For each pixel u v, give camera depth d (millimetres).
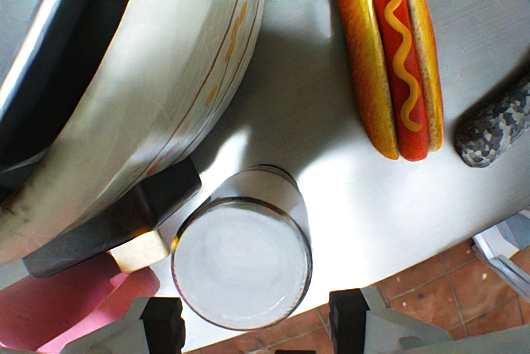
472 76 265
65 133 105
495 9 256
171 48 109
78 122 104
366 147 280
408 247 287
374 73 231
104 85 101
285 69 277
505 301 1094
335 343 113
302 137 283
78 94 145
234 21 153
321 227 290
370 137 251
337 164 283
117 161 120
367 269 292
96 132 105
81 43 122
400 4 220
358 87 246
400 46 222
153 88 112
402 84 226
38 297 211
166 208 186
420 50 227
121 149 117
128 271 225
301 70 276
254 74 280
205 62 138
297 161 285
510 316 1096
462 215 280
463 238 282
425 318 1121
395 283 1113
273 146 285
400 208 283
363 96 244
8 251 120
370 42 228
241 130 286
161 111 122
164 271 307
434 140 233
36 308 200
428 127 234
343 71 274
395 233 286
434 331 91
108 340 96
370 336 107
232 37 160
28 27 88
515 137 239
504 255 923
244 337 1180
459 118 270
